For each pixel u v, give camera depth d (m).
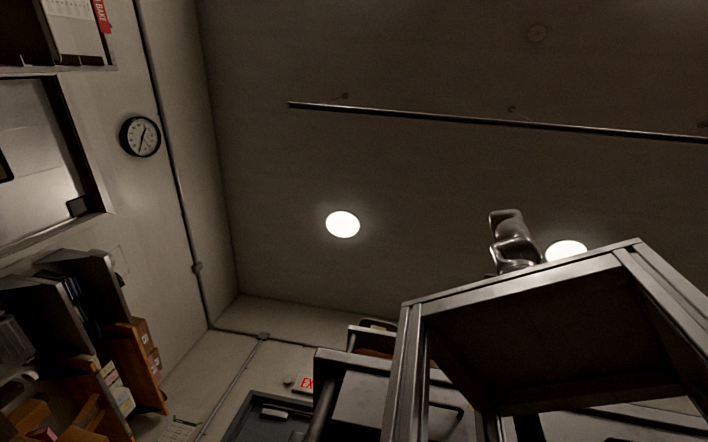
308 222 3.701
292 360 3.563
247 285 4.377
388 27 2.626
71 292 1.904
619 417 0.782
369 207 3.469
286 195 3.575
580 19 2.392
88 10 1.968
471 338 0.620
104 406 2.000
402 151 3.108
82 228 2.162
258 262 4.137
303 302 4.352
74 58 1.278
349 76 2.860
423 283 3.846
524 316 0.572
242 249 4.075
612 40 2.420
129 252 2.583
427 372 0.490
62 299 1.811
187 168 3.055
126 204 2.477
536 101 2.704
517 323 0.582
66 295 1.827
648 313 0.485
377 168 3.237
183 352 3.500
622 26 2.370
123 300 2.214
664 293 0.385
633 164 2.814
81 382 2.191
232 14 2.776
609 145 2.773
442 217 3.379
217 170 3.512
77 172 2.172
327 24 2.690
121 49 2.217
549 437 0.732
